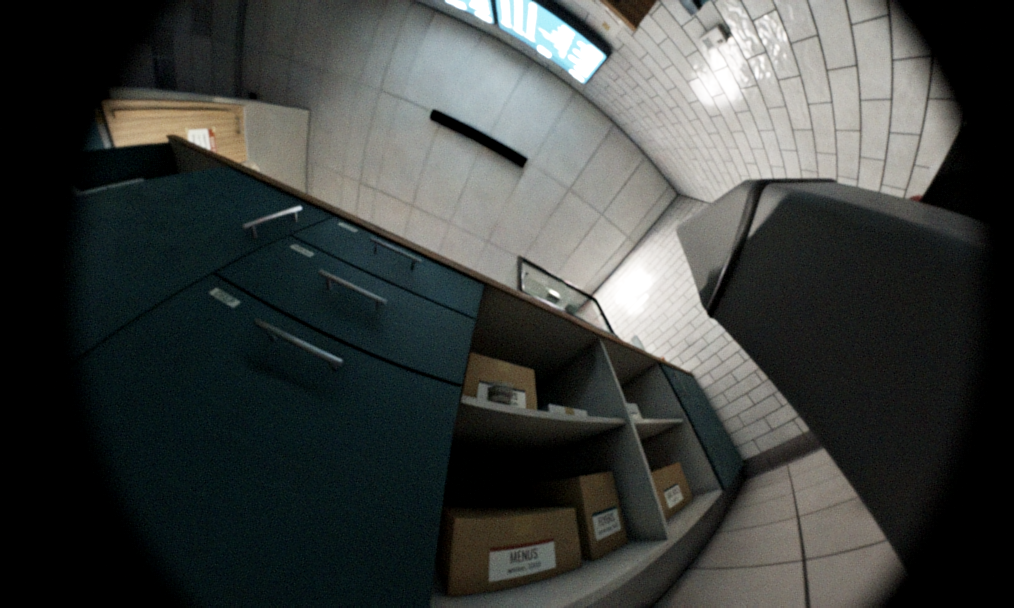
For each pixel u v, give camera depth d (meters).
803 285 0.169
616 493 0.424
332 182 1.807
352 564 0.085
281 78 0.860
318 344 0.232
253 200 0.275
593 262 2.849
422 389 0.299
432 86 1.364
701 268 0.421
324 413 0.180
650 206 2.287
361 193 1.979
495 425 0.463
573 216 2.405
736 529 0.278
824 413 0.126
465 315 0.500
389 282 0.423
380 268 0.432
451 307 0.486
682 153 1.327
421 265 0.534
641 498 0.375
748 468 0.678
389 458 0.194
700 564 0.212
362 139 1.576
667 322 1.797
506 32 0.995
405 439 0.225
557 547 0.262
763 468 0.605
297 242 0.312
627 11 0.373
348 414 0.200
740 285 0.303
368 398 0.234
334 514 0.111
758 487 0.470
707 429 0.768
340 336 0.266
